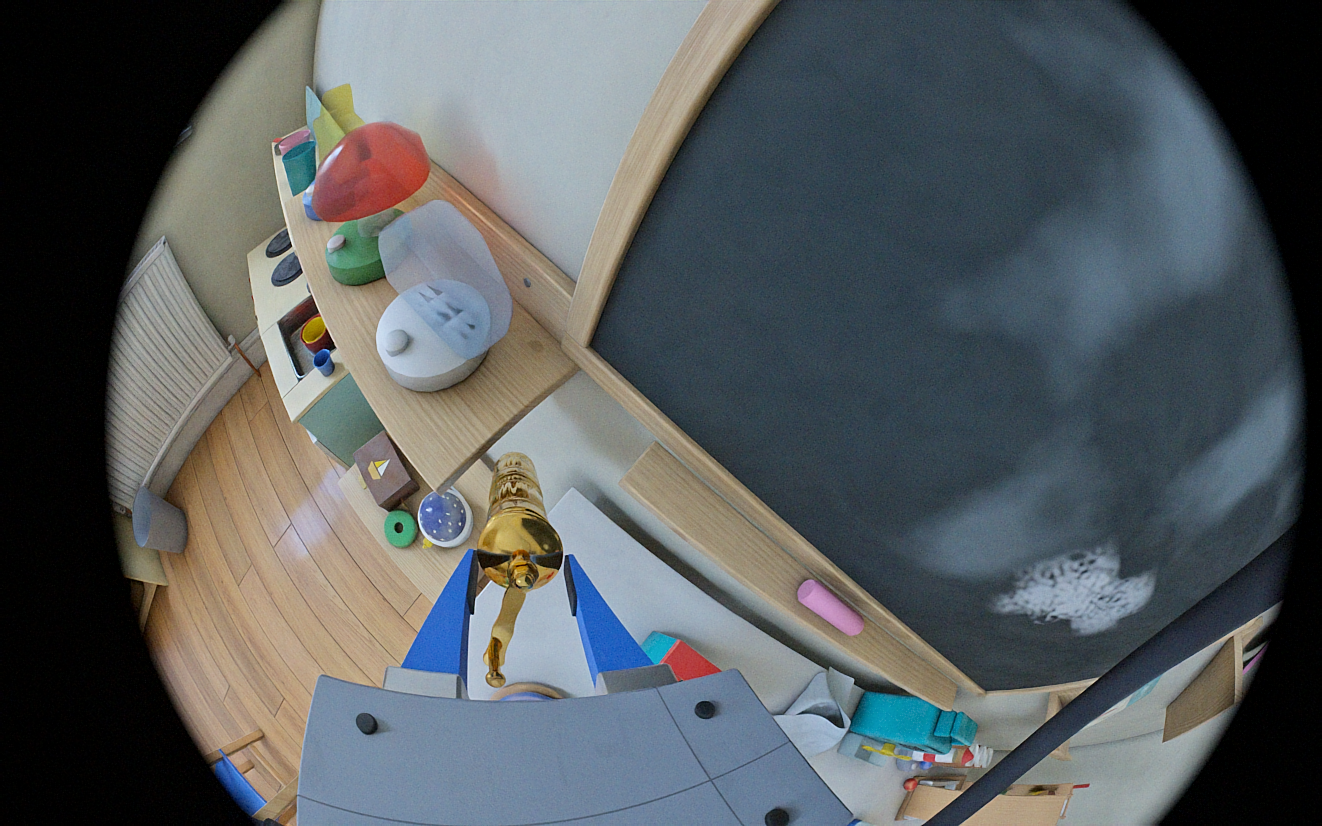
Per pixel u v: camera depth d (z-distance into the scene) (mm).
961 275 91
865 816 333
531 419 407
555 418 362
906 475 161
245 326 392
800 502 221
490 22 77
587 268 170
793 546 251
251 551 360
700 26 63
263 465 486
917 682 272
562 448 410
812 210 105
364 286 164
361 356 152
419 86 123
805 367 154
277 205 297
